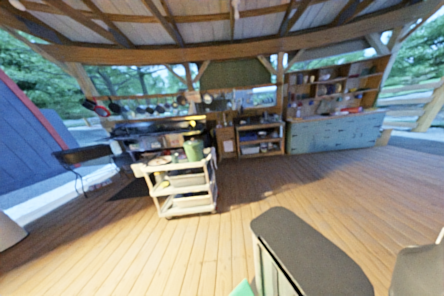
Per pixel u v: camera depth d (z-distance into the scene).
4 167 3.071
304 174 2.500
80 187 2.915
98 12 2.517
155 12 1.976
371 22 2.994
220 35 3.112
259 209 1.804
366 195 1.924
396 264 0.085
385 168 2.511
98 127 14.259
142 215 1.935
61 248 1.698
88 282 1.337
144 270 1.315
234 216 1.734
